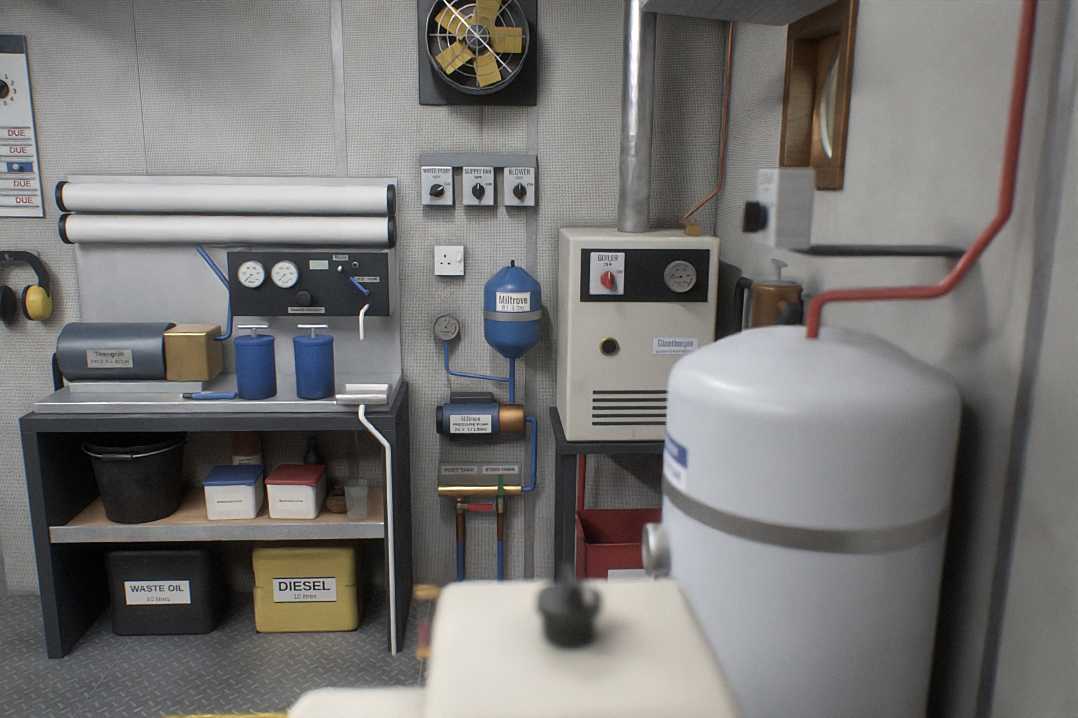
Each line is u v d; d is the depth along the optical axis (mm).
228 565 2810
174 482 2512
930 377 1150
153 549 2513
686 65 2559
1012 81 1150
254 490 2492
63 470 2445
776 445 1090
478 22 2409
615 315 2319
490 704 670
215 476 2506
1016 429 1140
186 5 2446
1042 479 1090
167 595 2536
